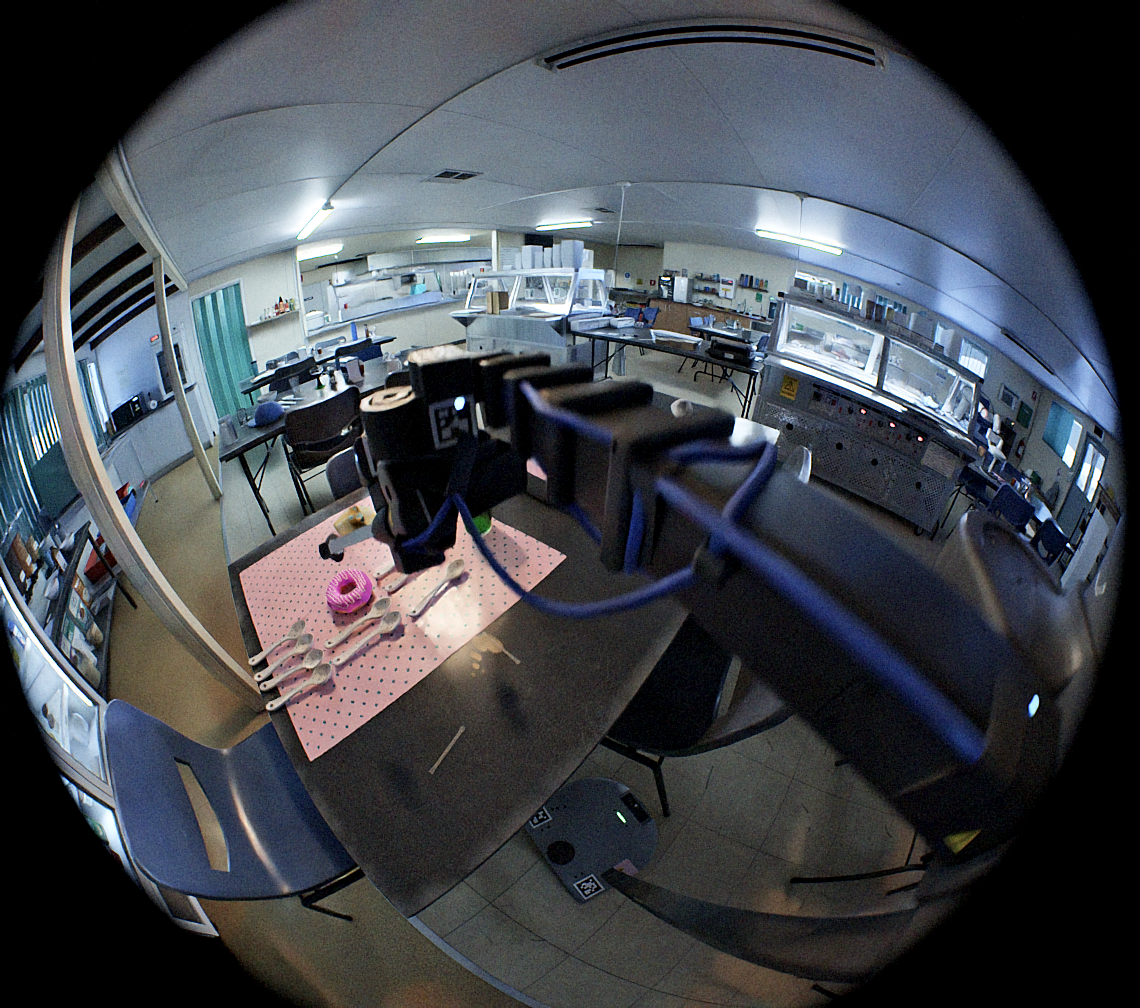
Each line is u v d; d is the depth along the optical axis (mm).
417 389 208
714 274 6055
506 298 3244
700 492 95
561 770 386
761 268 5450
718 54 402
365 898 458
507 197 3145
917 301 3369
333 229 3021
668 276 6561
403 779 354
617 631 578
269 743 527
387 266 6854
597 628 584
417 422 213
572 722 446
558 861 581
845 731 60
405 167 1706
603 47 479
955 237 740
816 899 362
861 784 678
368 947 287
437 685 485
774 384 2167
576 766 391
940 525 1889
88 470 278
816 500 90
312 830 392
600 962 355
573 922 492
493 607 617
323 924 302
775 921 72
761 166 1399
